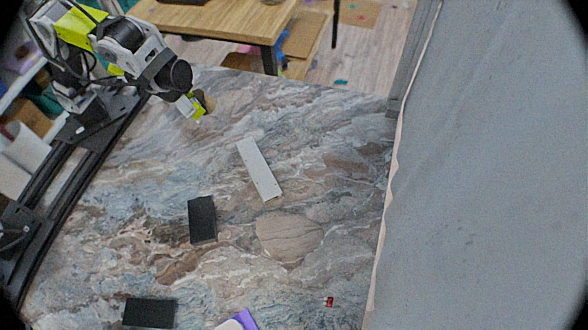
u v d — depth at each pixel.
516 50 0.203
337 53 2.133
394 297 0.408
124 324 0.513
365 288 0.558
